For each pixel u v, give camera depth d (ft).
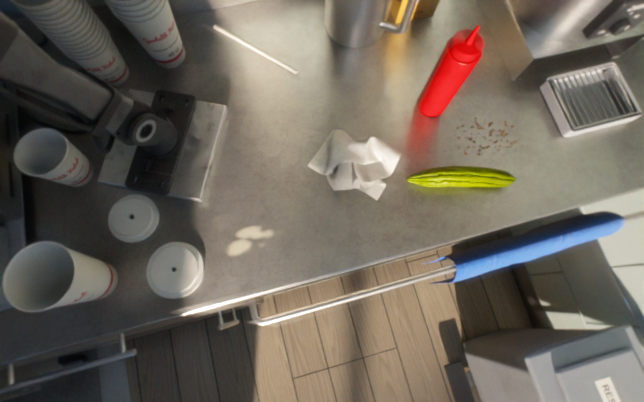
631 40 2.317
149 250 1.993
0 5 2.100
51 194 2.058
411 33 2.414
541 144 2.232
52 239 1.992
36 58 1.118
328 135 2.203
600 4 1.881
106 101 1.447
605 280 3.469
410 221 2.080
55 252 1.678
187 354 4.579
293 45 2.361
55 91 1.233
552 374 2.898
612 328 3.032
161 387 4.472
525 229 4.466
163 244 2.004
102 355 4.540
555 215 3.903
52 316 1.890
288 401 4.475
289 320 4.723
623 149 2.239
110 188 2.077
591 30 1.993
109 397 4.421
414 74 2.333
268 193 2.098
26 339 1.858
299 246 2.024
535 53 2.130
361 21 2.124
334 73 2.316
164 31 1.988
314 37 2.382
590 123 2.187
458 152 2.200
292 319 4.728
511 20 2.220
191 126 2.127
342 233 2.050
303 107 2.247
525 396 3.192
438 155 2.191
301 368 4.577
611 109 2.299
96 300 1.917
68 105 1.312
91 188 2.074
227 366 4.557
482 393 4.270
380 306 4.803
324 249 2.024
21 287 1.574
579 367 2.869
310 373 4.568
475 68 2.359
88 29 1.826
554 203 2.135
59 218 2.024
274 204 2.082
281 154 2.162
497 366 3.625
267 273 1.981
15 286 1.548
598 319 3.675
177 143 2.037
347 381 4.554
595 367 2.872
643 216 2.371
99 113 1.450
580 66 2.387
